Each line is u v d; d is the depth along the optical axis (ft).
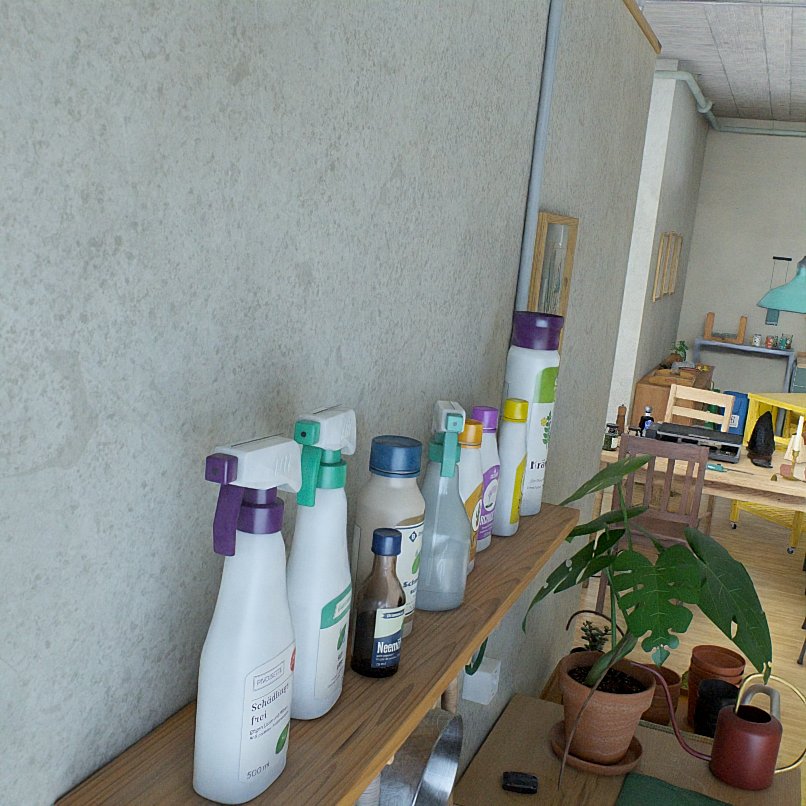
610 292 7.769
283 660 2.150
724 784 5.754
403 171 3.331
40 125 1.720
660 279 24.029
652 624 5.171
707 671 6.990
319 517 2.453
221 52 2.205
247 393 2.576
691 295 30.645
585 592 16.442
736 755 5.698
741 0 15.532
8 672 1.874
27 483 1.841
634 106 7.434
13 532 1.827
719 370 30.652
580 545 8.468
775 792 5.716
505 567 3.792
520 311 4.500
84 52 1.792
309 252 2.776
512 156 4.541
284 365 2.747
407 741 3.744
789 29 17.158
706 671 6.995
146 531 2.240
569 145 5.597
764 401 20.151
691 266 30.519
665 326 27.287
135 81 1.942
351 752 2.379
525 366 4.356
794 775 5.926
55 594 1.971
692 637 14.975
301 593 2.444
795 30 17.184
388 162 3.198
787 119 28.494
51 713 2.018
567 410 6.862
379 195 3.173
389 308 3.416
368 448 3.447
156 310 2.138
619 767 5.695
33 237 1.750
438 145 3.605
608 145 6.702
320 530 2.454
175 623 2.424
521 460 4.116
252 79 2.345
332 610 2.471
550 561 7.217
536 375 4.354
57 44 1.724
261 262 2.532
